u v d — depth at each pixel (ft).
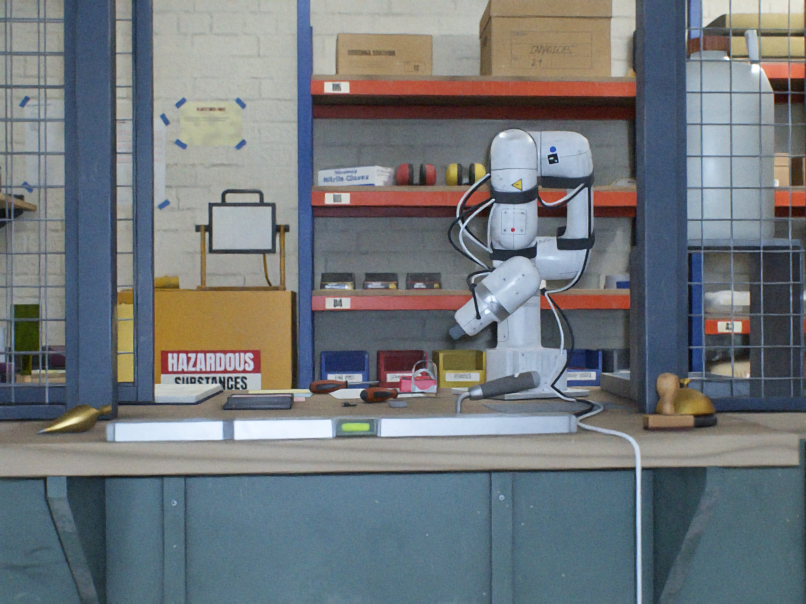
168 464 4.616
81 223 5.518
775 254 6.265
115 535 5.506
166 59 12.836
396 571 5.592
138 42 5.746
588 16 11.827
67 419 4.936
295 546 5.561
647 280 5.694
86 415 4.962
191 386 7.163
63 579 5.490
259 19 12.904
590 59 11.842
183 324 11.330
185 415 5.777
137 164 5.744
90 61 5.524
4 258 12.714
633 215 13.034
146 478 5.517
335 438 4.716
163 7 12.837
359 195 11.459
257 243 11.821
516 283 6.353
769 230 6.088
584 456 4.724
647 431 4.915
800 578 5.720
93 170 5.523
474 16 13.060
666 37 5.705
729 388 6.672
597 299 11.609
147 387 5.742
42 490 5.485
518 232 6.332
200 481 5.533
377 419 4.785
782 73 11.740
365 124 12.976
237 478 5.545
